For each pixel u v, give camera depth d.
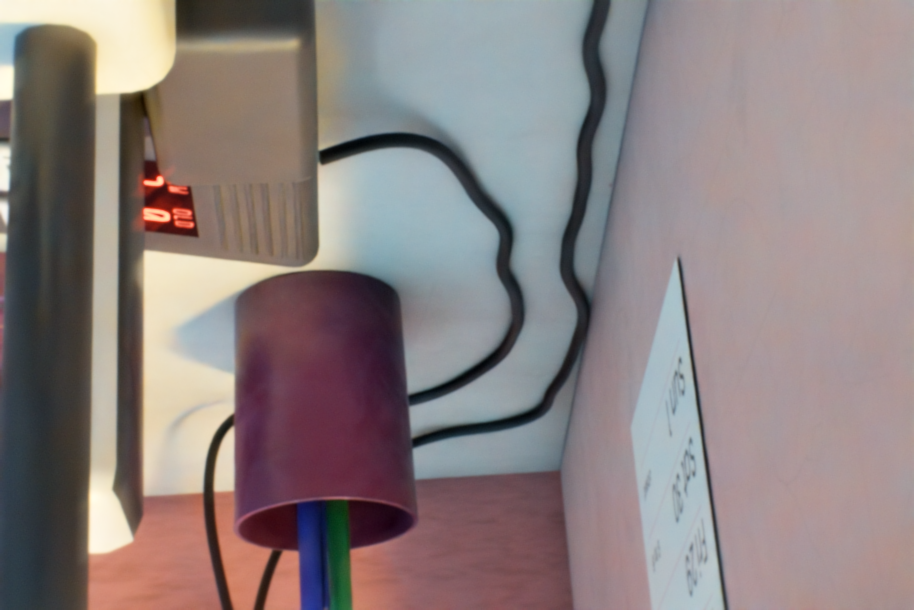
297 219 0.566
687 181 0.500
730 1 0.424
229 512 0.961
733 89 0.427
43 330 0.352
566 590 0.945
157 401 0.829
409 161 0.634
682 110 0.502
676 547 0.554
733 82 0.426
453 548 0.954
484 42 0.565
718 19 0.441
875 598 0.324
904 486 0.301
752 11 0.400
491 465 0.947
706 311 0.482
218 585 0.798
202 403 0.835
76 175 0.369
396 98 0.593
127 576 0.946
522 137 0.623
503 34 0.562
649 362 0.589
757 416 0.422
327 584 0.678
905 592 0.304
